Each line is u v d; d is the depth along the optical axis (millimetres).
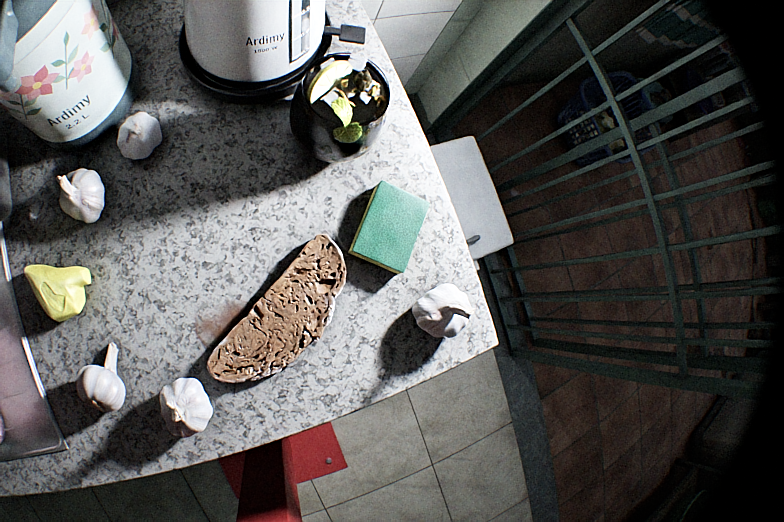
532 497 1309
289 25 325
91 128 359
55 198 379
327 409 408
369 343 422
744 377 1487
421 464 1256
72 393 362
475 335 442
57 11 199
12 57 162
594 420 1391
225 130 419
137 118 365
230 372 385
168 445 376
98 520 1038
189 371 389
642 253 657
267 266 413
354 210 433
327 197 429
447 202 451
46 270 350
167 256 397
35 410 346
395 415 1259
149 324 387
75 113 316
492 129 1040
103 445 362
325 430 1207
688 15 614
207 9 285
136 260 391
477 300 446
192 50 370
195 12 297
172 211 402
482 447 1297
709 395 1579
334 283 409
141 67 409
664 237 586
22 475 330
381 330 425
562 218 1436
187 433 347
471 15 813
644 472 1434
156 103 408
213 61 362
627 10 862
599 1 798
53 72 245
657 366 1483
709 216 1677
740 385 410
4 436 327
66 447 349
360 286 426
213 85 401
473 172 897
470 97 1066
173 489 1113
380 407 1254
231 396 394
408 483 1242
